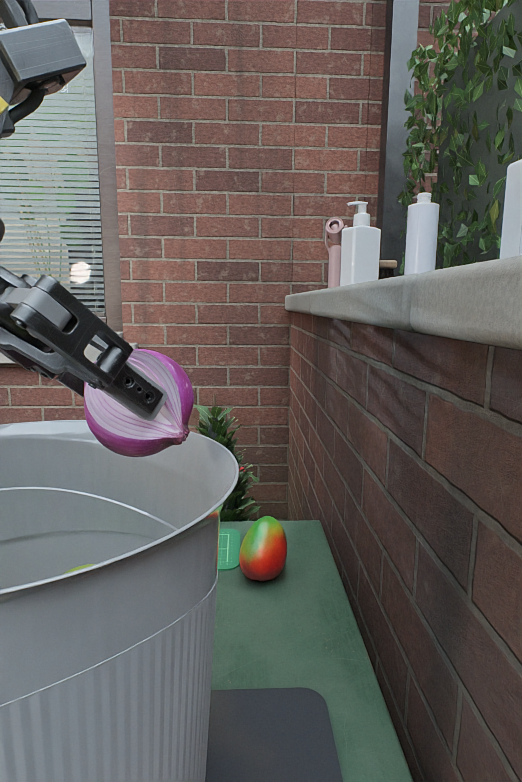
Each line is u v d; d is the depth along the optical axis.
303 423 1.414
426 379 0.471
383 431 0.614
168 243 1.701
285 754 0.431
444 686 0.429
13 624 0.196
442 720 0.433
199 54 1.601
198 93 1.621
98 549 0.447
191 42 1.593
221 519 1.123
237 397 1.810
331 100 1.646
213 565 0.299
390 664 0.585
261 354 1.786
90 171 1.780
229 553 0.776
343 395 0.856
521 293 0.267
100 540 0.446
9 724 0.204
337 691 0.506
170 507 0.414
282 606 0.647
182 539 0.250
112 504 0.438
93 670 0.219
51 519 0.437
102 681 0.224
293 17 1.596
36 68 0.253
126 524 0.437
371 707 0.486
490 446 0.350
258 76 1.621
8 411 1.776
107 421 0.298
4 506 0.421
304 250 1.728
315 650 0.565
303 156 1.673
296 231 1.715
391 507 0.581
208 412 1.141
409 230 0.855
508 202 0.516
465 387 0.389
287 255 1.728
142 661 0.240
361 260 0.961
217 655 0.556
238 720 0.466
